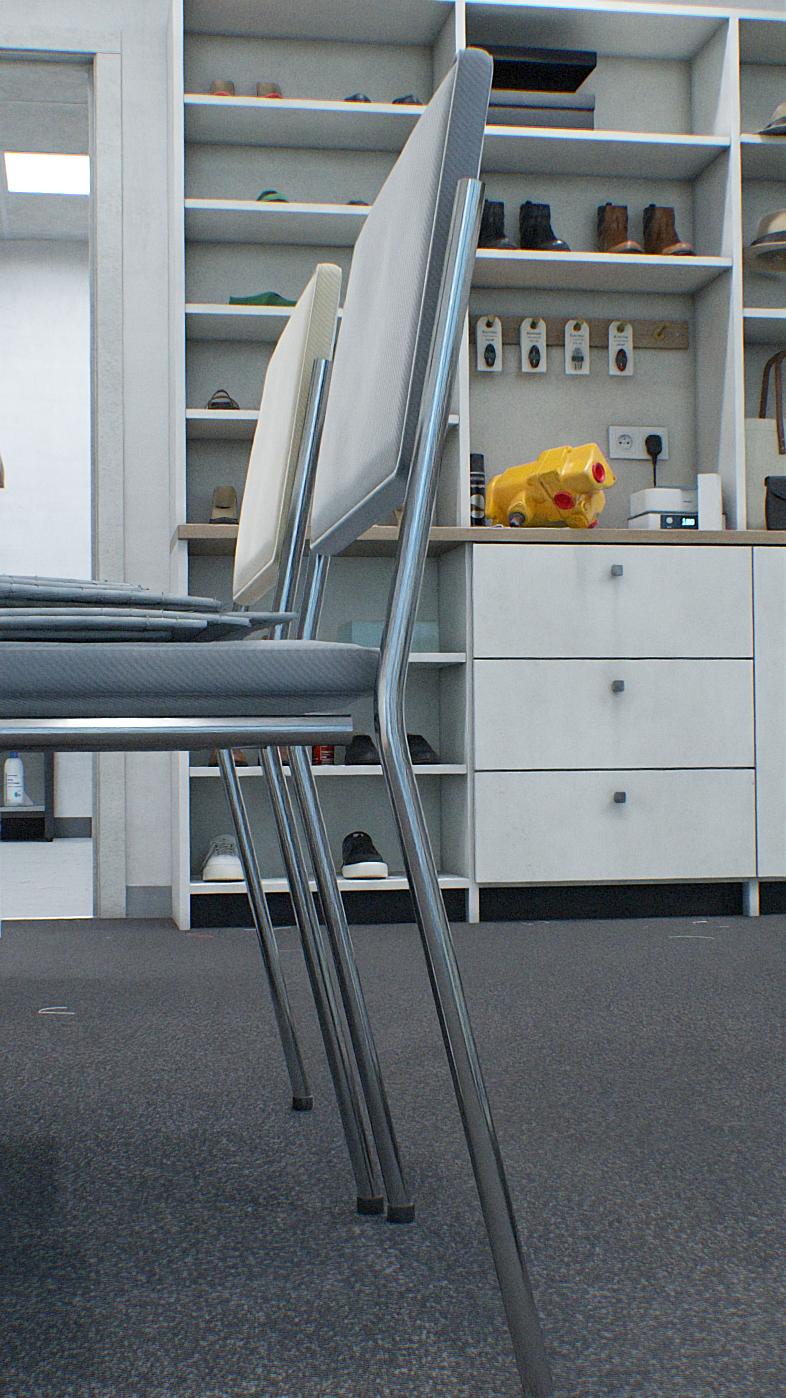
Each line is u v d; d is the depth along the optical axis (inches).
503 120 176.55
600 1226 60.67
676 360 188.28
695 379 188.41
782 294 190.34
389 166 183.95
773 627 174.26
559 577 171.00
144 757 178.92
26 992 122.48
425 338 44.24
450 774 177.84
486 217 180.51
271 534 64.83
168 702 43.60
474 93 44.56
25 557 355.85
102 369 178.75
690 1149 72.28
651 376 187.80
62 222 346.04
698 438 187.61
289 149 182.36
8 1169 69.88
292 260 182.11
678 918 172.24
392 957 141.54
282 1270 55.84
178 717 42.18
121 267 179.32
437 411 43.12
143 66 180.70
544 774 170.27
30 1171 69.51
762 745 173.77
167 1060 94.60
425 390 43.32
